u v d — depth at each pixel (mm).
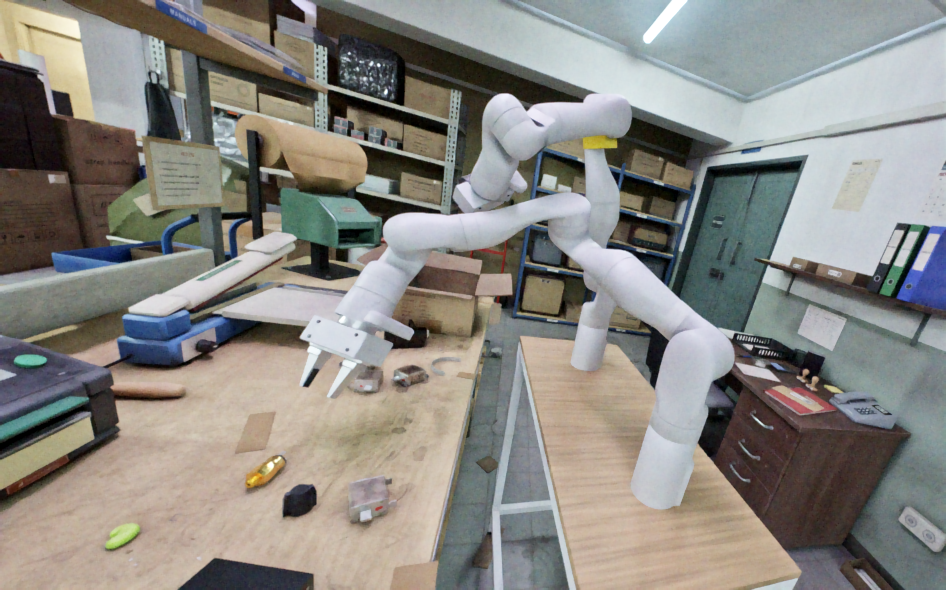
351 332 561
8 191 2379
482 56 2826
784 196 2835
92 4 629
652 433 614
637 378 1132
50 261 2651
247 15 2606
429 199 3383
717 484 735
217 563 392
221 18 2578
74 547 398
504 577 1330
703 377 544
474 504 1596
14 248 2448
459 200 757
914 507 1621
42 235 2584
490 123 607
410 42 3332
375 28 3236
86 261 1093
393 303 615
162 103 2596
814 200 2415
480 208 759
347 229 1421
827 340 2166
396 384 829
